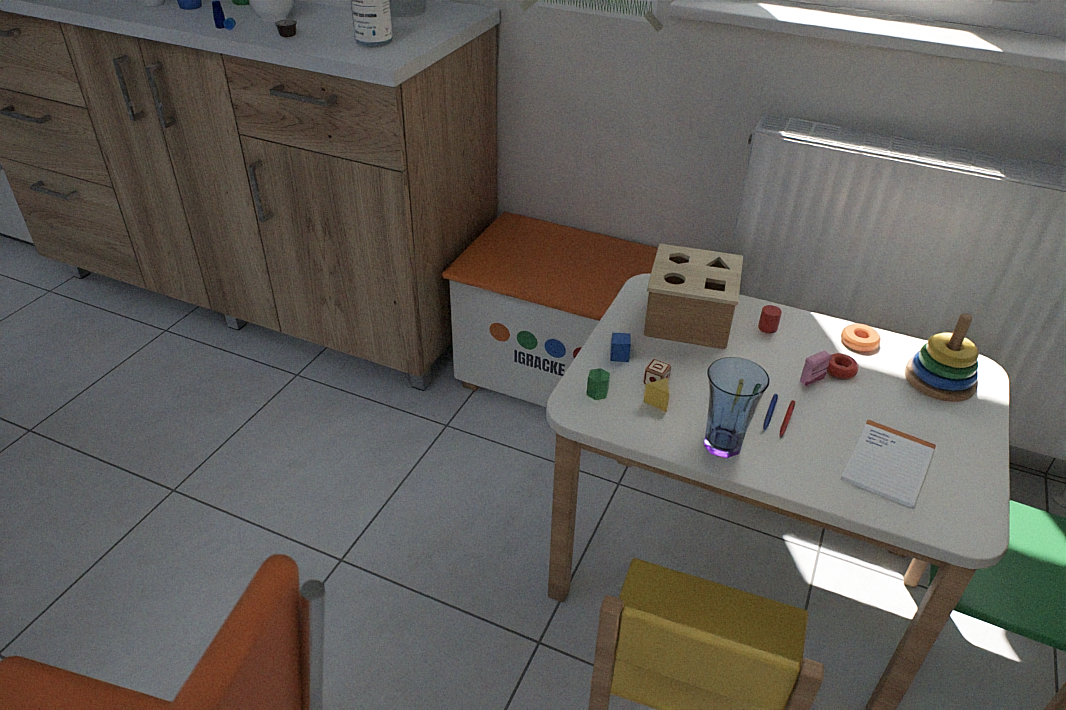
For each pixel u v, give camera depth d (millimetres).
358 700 1466
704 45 1713
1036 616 1301
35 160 2164
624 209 2015
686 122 1824
